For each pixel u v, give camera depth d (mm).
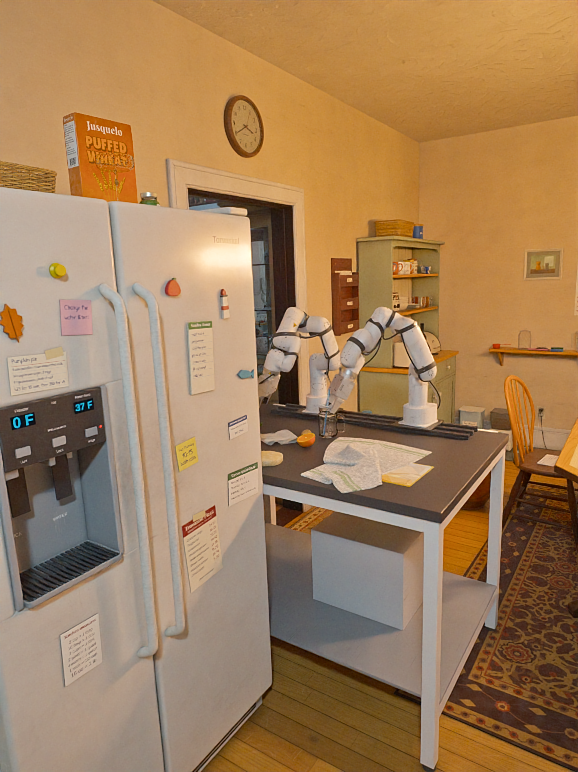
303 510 3619
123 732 1355
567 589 2628
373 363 4054
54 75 1915
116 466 1272
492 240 4659
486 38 2723
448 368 4552
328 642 1970
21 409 1057
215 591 1619
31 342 1070
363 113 3904
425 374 2146
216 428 1564
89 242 1162
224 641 1676
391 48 2806
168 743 1500
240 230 1583
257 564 1794
